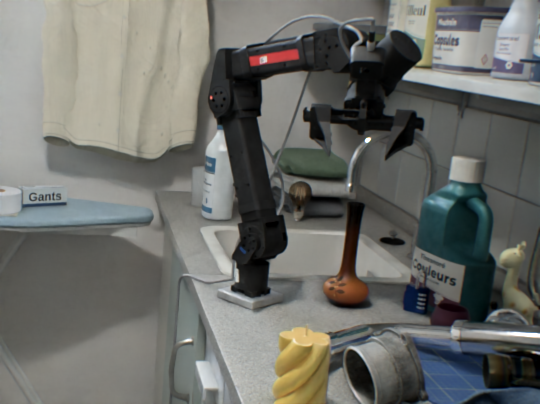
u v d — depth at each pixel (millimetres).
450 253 1486
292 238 2069
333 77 2468
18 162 2449
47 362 2612
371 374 1079
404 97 2228
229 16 2398
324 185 2257
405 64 1231
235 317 1442
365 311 1520
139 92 2307
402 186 2215
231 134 1498
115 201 2503
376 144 2419
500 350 1235
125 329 2607
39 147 2444
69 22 2248
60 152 2453
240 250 1494
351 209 1506
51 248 2522
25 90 2400
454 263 1477
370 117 1230
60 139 2343
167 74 2310
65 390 2640
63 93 2291
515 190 1650
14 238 2505
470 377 1248
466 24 1487
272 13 2407
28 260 2525
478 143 1808
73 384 2638
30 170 2458
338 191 2260
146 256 2554
